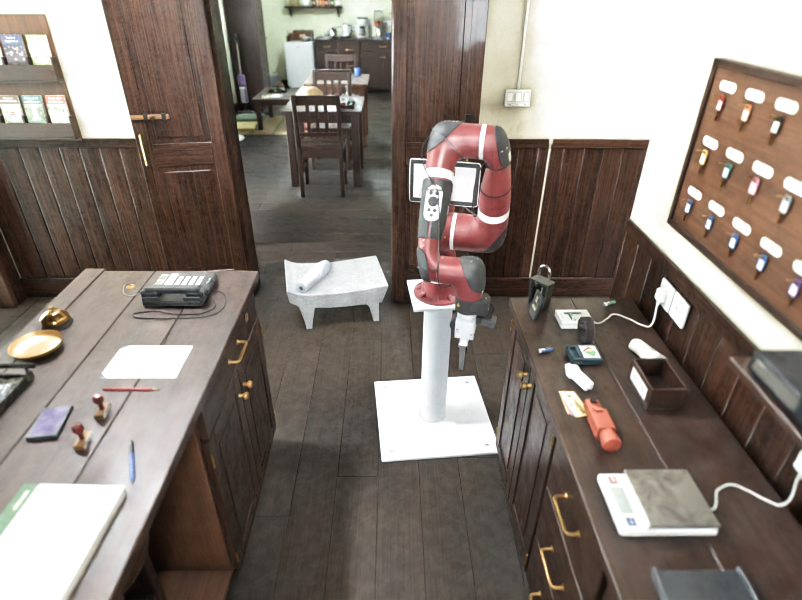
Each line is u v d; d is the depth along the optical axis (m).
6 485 1.143
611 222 3.235
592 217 3.217
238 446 1.794
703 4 1.524
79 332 1.635
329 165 5.929
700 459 1.288
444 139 1.576
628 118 2.918
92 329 1.649
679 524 1.092
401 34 2.606
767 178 1.237
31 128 2.859
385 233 4.358
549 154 3.019
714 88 1.439
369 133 7.153
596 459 1.287
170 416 1.324
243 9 7.547
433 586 1.831
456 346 3.023
